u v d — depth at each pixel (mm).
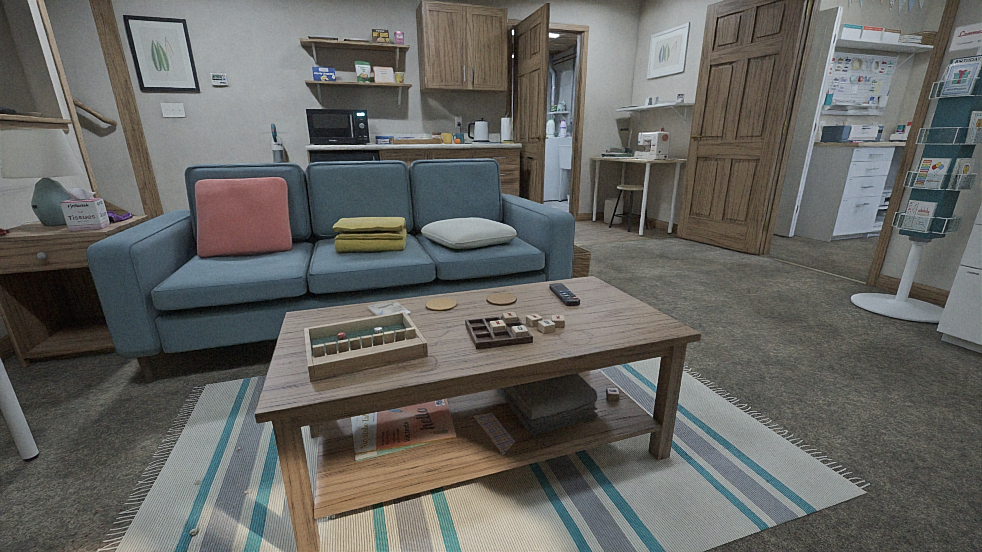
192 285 1642
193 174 2075
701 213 3967
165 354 1977
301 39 3533
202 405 1583
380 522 1092
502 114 4490
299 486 930
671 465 1277
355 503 992
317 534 1004
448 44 3846
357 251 1984
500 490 1189
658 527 1073
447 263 1929
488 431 1231
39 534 1071
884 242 2726
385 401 951
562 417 1242
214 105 3671
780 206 4227
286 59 3740
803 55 3121
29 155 1799
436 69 3875
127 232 1689
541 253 2082
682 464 1280
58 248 1774
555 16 4369
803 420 1484
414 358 1026
